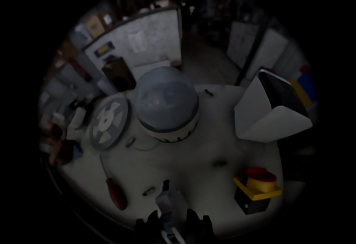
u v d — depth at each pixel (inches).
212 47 74.64
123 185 5.08
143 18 18.01
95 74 34.82
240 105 5.63
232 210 3.54
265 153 4.96
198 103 4.95
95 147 6.17
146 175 5.46
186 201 4.39
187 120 4.48
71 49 14.38
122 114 7.67
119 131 6.72
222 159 5.47
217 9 60.74
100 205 3.95
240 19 26.98
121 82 43.45
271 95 2.48
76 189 4.32
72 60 17.21
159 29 23.22
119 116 7.60
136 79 44.28
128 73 40.53
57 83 13.56
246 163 4.99
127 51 30.47
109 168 5.76
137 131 7.23
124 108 7.93
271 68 30.26
